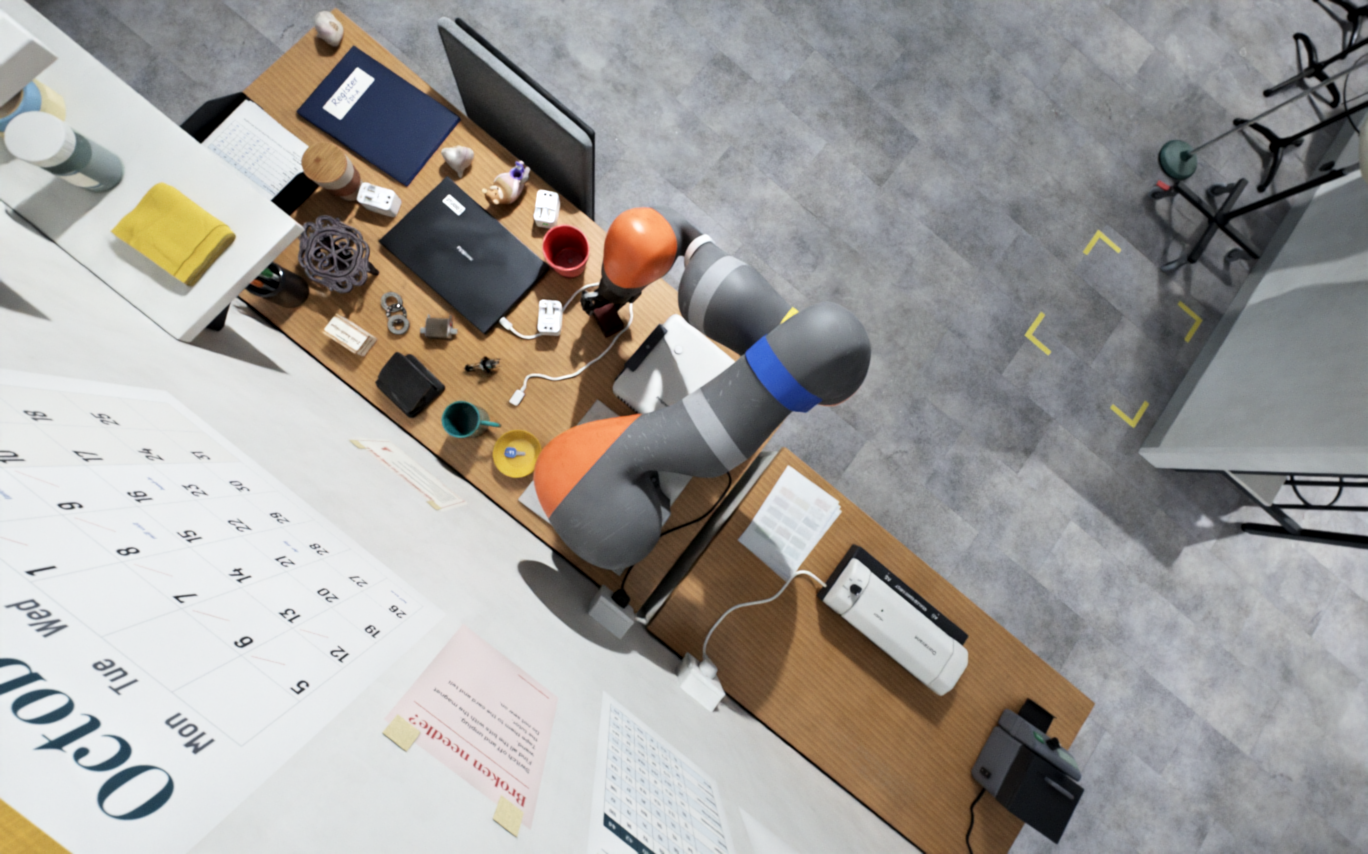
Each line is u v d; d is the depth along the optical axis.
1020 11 2.317
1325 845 2.107
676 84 2.086
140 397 0.532
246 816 0.269
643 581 1.166
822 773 1.143
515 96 1.097
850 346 0.656
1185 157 2.290
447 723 0.434
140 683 0.288
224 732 0.297
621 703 0.717
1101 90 2.328
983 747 1.176
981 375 2.124
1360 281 1.880
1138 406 2.197
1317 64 2.387
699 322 0.810
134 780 0.248
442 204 1.170
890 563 1.197
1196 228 2.318
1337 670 2.190
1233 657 2.138
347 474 0.733
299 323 1.131
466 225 1.172
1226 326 2.235
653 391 1.107
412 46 1.972
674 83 2.086
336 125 1.168
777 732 1.131
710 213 2.051
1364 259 1.925
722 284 0.771
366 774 0.340
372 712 0.389
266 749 0.306
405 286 1.166
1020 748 1.105
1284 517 2.000
